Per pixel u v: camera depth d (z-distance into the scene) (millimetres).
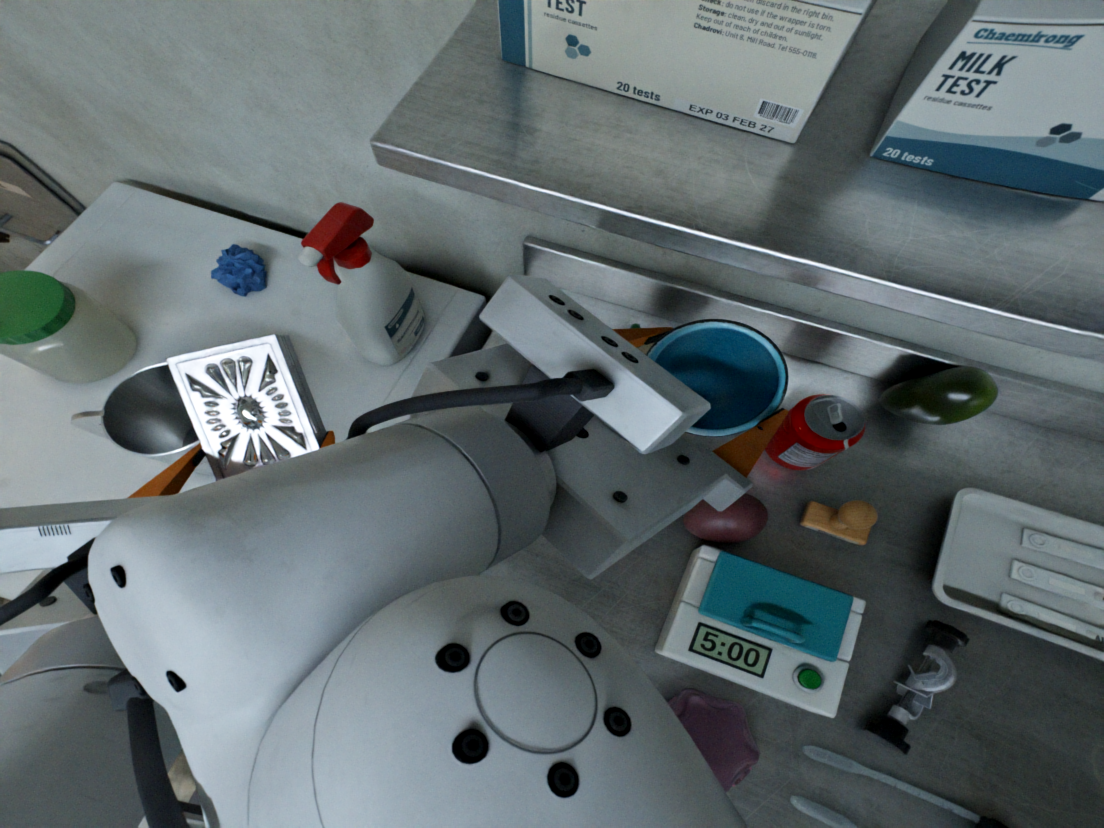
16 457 792
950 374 674
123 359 845
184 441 795
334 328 862
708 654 604
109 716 266
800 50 279
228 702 181
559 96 338
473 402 211
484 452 245
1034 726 630
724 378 497
